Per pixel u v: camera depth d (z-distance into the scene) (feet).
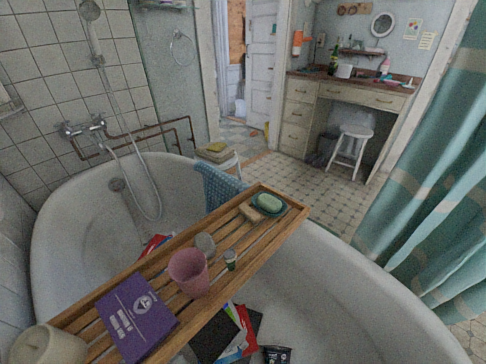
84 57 2.301
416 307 1.282
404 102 4.249
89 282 2.066
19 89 1.956
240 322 2.186
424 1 3.653
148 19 2.636
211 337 1.950
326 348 2.080
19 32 1.713
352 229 4.314
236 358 1.923
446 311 1.552
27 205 2.475
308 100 5.604
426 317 1.224
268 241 1.709
